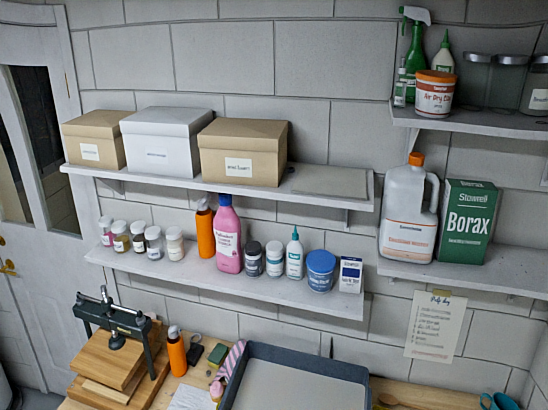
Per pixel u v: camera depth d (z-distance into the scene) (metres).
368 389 1.192
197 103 1.247
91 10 1.239
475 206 0.951
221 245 1.250
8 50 1.415
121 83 1.309
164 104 1.287
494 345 1.234
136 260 1.361
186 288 1.581
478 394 1.329
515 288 0.916
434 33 0.957
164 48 1.210
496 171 1.031
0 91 1.509
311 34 1.057
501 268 0.991
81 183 1.552
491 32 0.910
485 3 0.891
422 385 1.386
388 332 1.348
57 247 1.769
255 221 1.349
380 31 0.999
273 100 1.162
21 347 2.254
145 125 1.080
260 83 1.155
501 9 0.886
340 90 1.089
